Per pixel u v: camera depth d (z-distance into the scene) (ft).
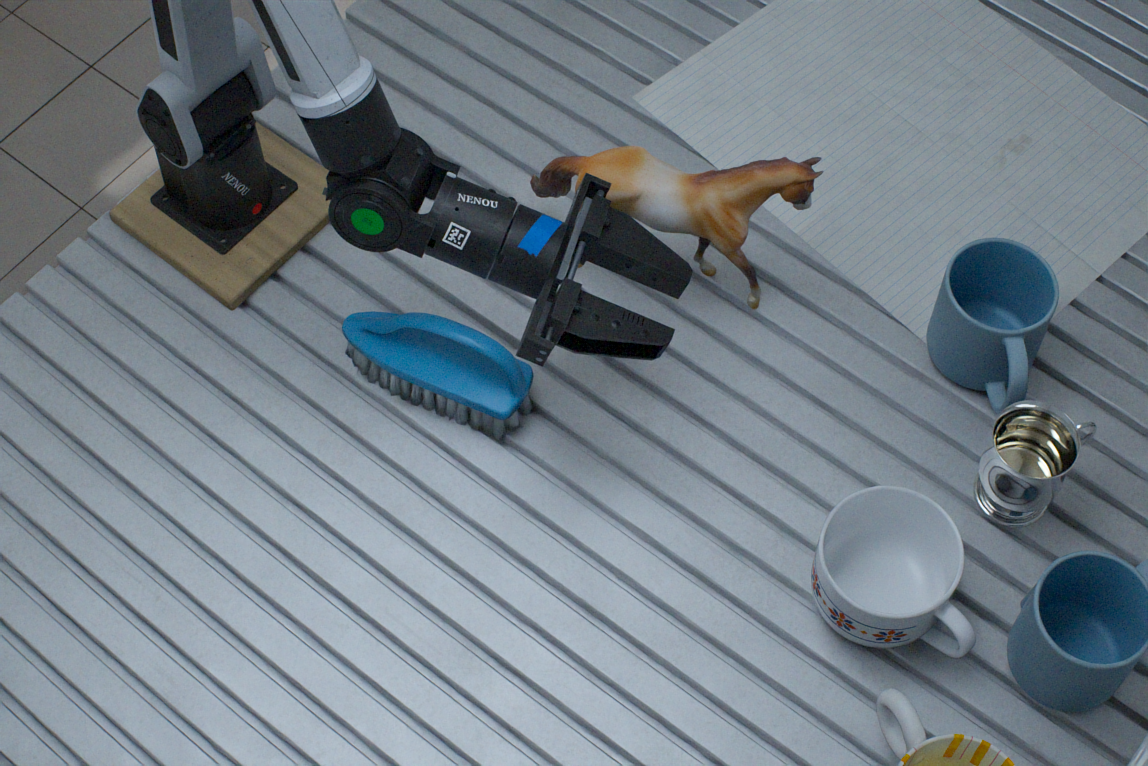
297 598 3.972
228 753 3.764
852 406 4.263
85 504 4.100
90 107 8.442
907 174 4.661
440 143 4.707
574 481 4.145
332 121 3.589
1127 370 4.326
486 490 4.130
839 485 4.142
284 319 4.392
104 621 3.932
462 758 3.806
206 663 3.880
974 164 4.683
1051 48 4.928
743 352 4.370
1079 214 4.595
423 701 3.838
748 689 3.859
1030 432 4.065
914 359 4.338
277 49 3.533
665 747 3.783
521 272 3.788
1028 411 3.967
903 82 4.843
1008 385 4.050
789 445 4.202
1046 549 4.057
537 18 4.998
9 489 4.117
